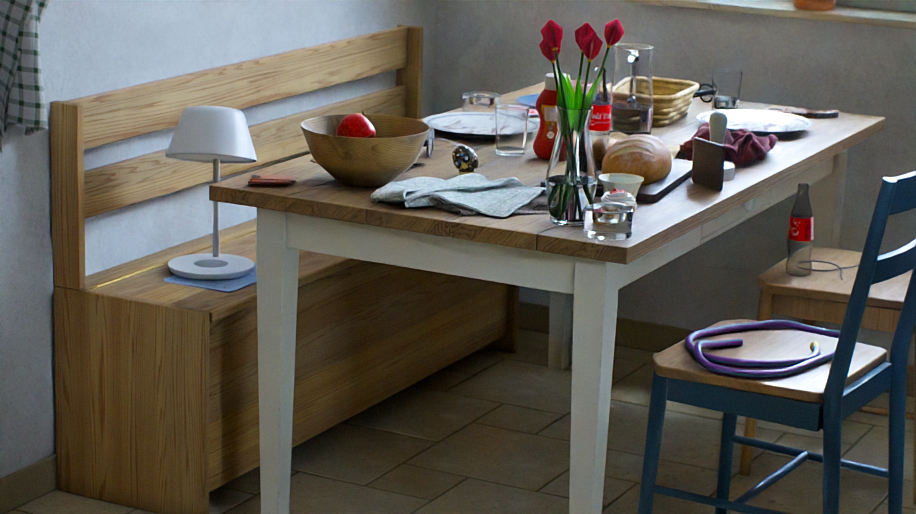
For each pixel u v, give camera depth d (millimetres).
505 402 5264
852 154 5363
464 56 5828
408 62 5637
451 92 5870
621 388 5405
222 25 4908
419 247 4036
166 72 4734
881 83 5289
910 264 3935
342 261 4752
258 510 4490
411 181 4097
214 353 4387
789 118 4960
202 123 4477
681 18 5504
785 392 3933
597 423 3923
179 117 4721
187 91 4734
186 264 4597
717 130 4314
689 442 5011
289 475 4337
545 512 4533
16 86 4147
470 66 5825
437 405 5223
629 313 5752
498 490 4654
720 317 5628
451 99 5875
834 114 5074
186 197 4876
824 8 5333
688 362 4065
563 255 3894
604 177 4085
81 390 4476
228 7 4920
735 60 5458
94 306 4412
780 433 5098
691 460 4887
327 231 4127
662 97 4844
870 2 5413
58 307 4459
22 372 4423
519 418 5145
